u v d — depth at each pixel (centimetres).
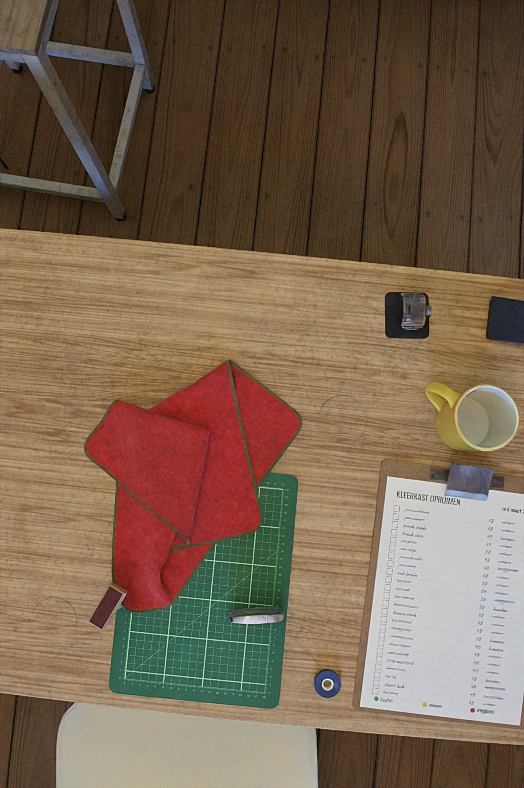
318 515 84.7
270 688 81.8
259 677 82.0
